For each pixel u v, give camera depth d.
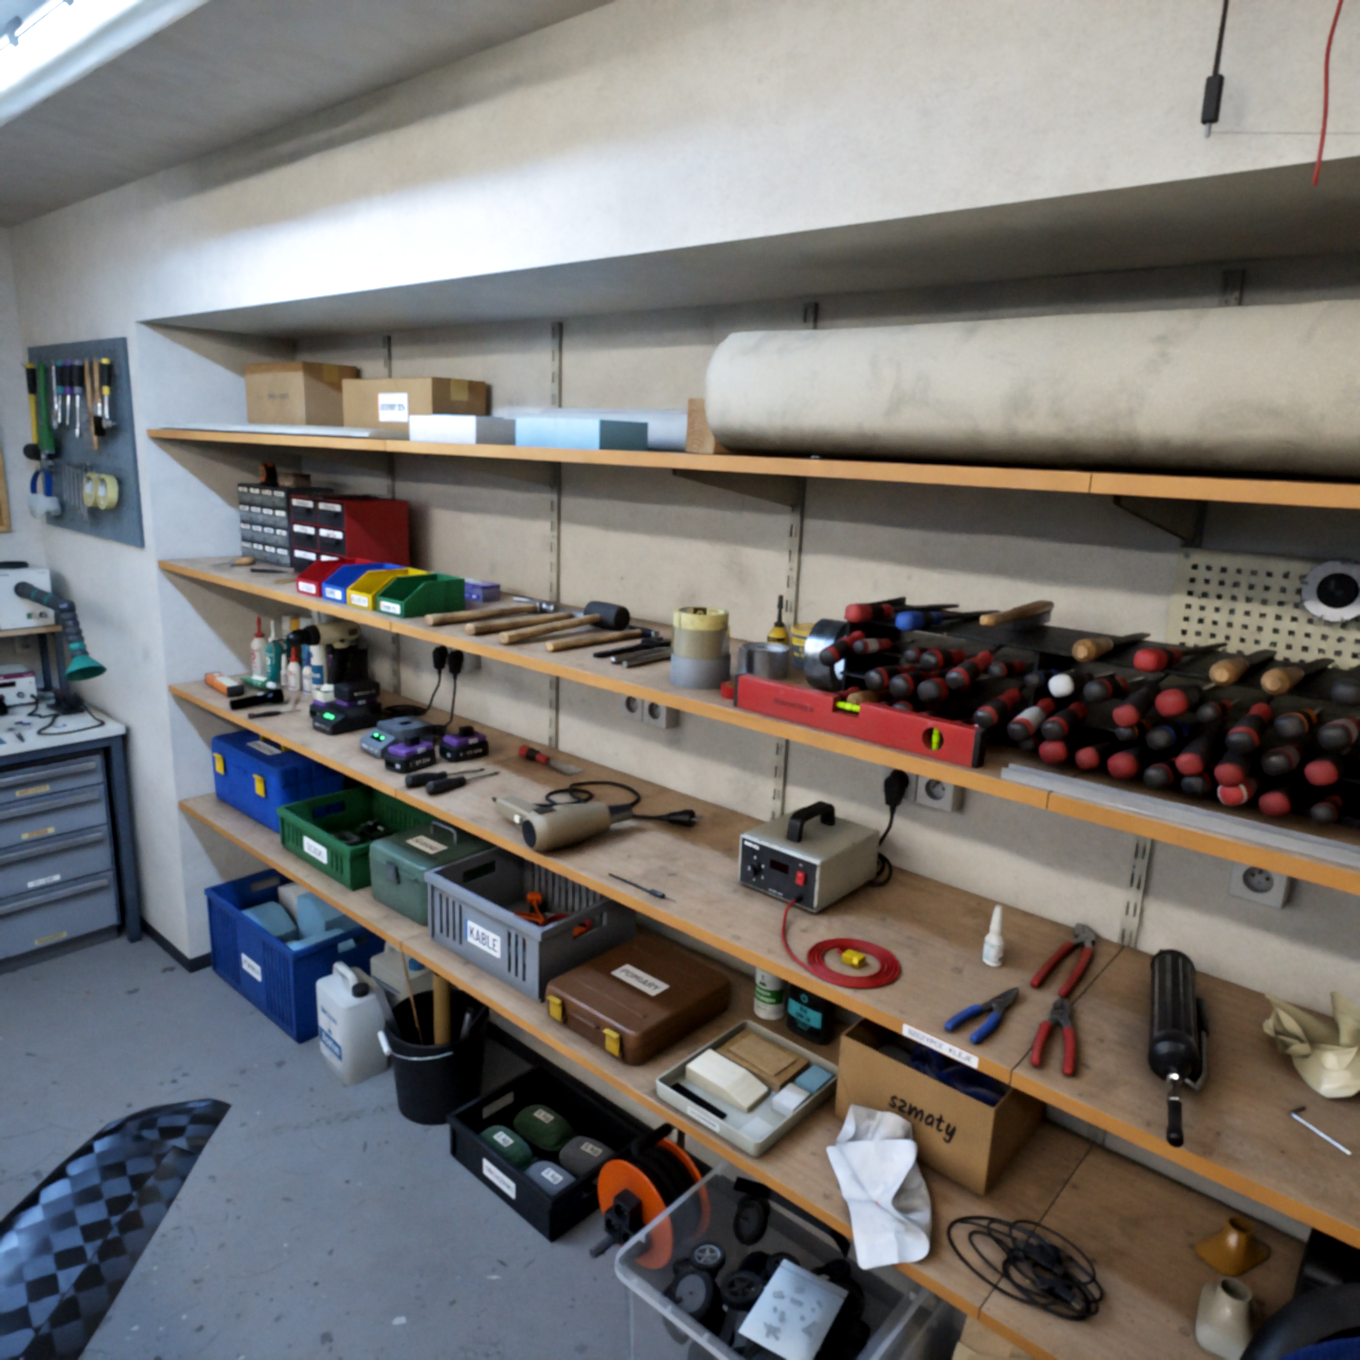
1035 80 1.050
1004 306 1.572
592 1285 2.055
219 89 1.851
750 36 1.276
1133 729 1.176
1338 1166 1.097
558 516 2.347
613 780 2.259
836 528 1.843
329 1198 2.261
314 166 2.000
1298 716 1.052
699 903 1.668
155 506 2.833
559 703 2.459
